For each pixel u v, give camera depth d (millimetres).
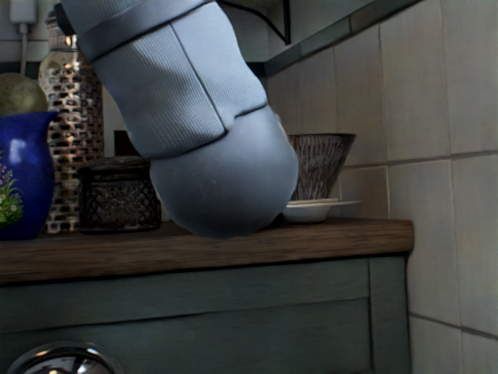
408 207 938
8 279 794
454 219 845
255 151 488
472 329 813
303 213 944
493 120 769
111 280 840
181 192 488
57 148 1052
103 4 473
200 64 481
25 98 936
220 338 876
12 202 917
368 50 1035
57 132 1054
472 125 804
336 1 1157
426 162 897
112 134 1364
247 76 504
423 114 899
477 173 798
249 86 499
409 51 928
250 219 498
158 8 474
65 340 829
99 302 835
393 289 931
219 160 482
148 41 475
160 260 835
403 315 932
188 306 861
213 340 873
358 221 965
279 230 879
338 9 1150
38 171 937
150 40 475
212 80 484
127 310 842
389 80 979
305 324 905
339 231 896
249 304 880
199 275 867
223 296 873
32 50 1336
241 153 485
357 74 1069
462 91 821
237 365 879
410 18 924
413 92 921
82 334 834
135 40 476
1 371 809
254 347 886
